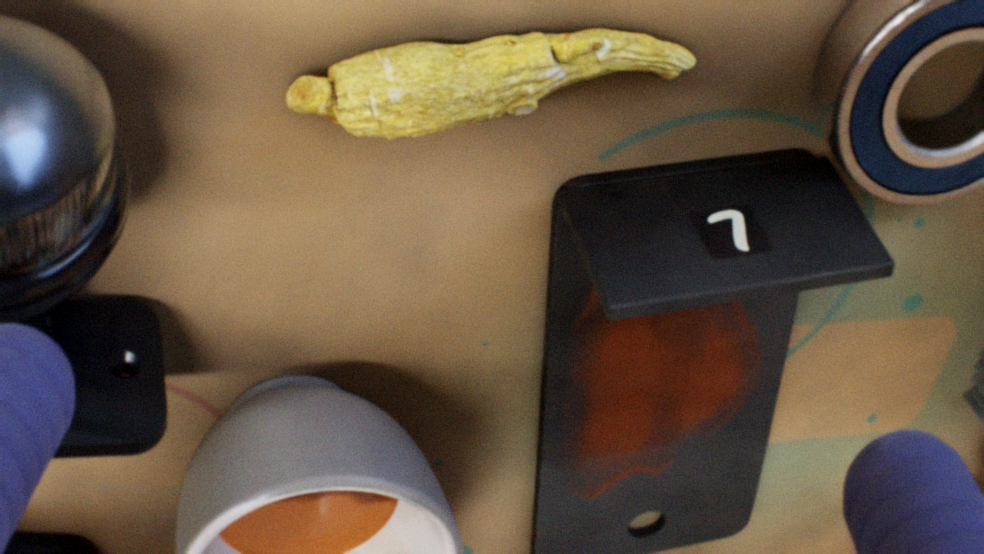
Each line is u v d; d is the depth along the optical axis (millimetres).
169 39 338
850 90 373
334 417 385
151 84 345
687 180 393
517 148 383
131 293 384
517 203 395
